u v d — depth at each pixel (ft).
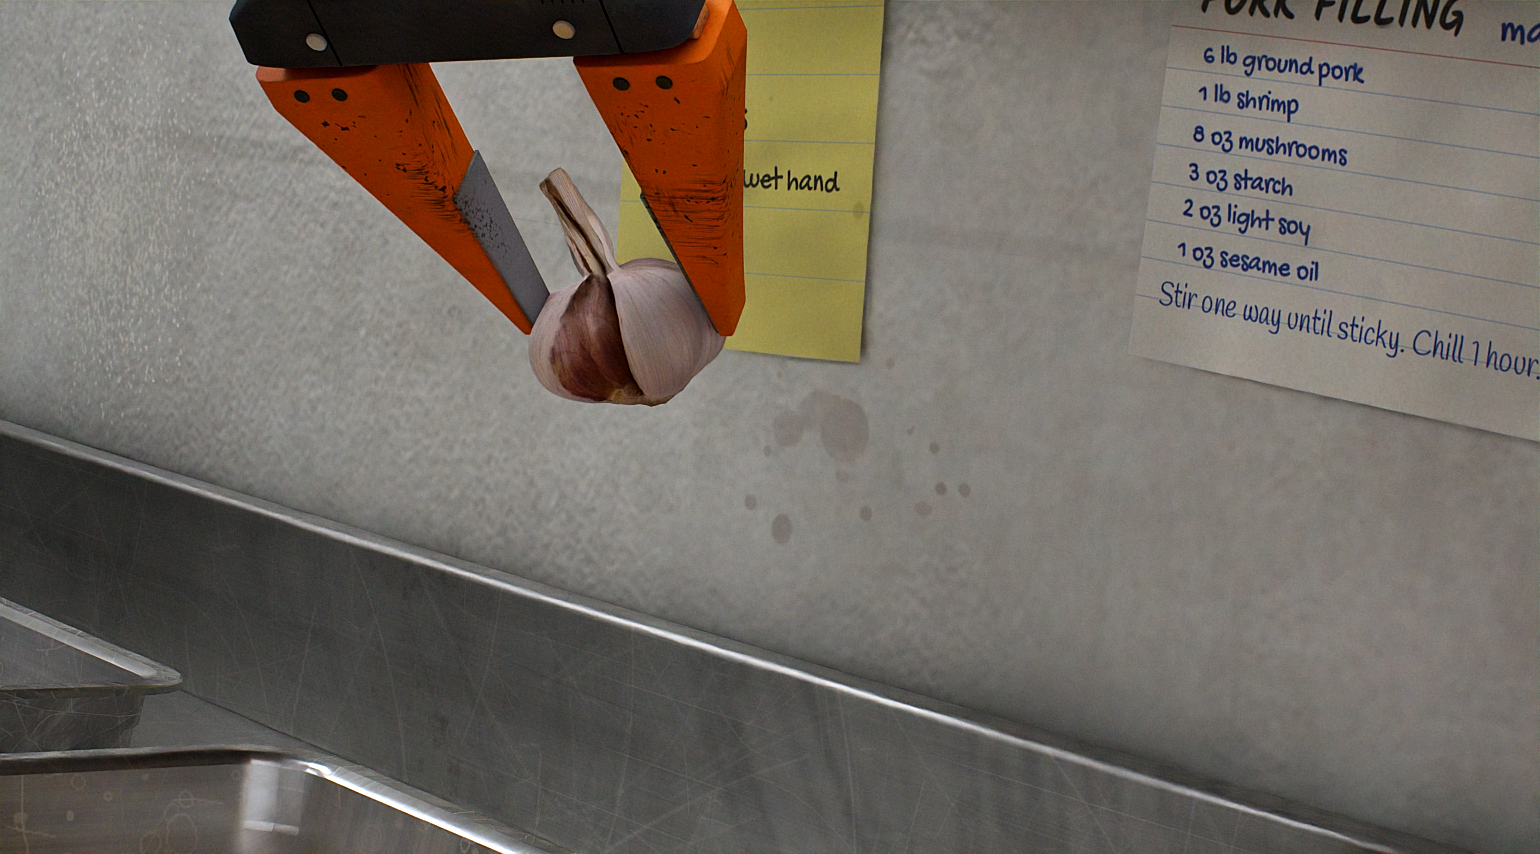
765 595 3.828
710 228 2.617
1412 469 3.076
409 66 2.618
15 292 5.392
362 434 4.520
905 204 3.651
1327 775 3.149
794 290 3.783
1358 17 3.125
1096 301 3.414
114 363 5.103
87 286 5.183
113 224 5.118
